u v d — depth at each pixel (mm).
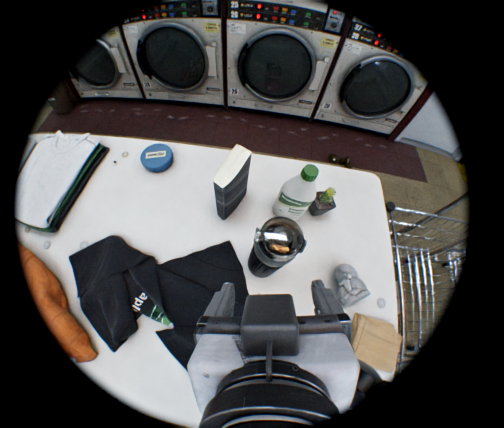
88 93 1890
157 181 584
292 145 1810
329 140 1864
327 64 1398
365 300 464
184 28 1258
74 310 421
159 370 384
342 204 578
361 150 1834
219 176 391
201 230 525
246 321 106
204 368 100
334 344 106
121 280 437
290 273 487
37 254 469
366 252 517
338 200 583
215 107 1947
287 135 1862
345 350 100
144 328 419
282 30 1205
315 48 1311
